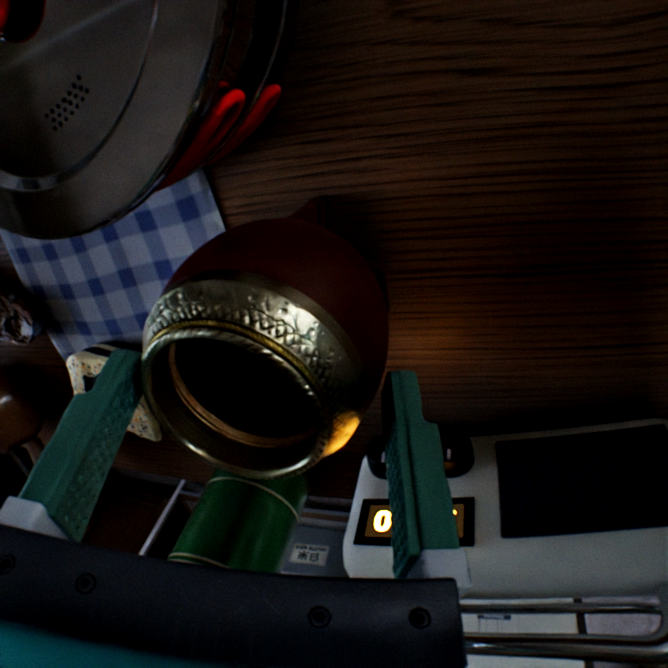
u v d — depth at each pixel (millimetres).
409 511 108
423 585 80
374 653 69
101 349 302
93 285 299
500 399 264
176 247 260
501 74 165
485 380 259
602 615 1695
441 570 93
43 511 96
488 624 871
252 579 80
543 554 180
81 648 64
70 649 63
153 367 145
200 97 109
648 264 191
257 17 128
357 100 189
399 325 253
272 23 141
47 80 119
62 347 352
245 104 161
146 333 149
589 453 213
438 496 111
